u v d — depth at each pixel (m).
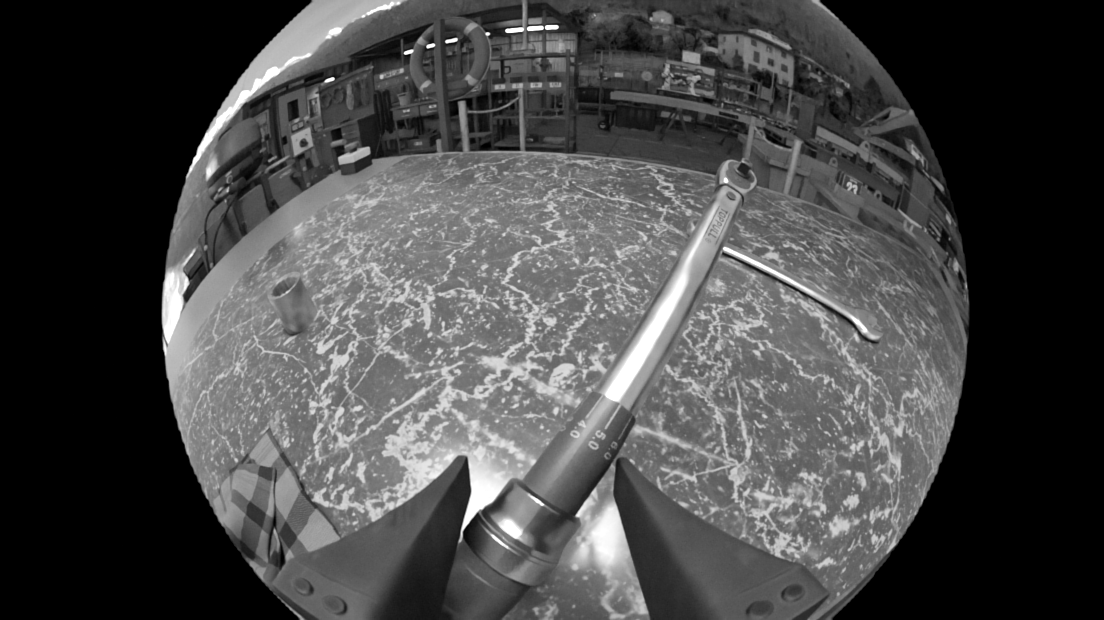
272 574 0.064
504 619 0.109
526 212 0.426
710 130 6.490
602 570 0.132
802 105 4.408
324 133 3.806
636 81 25.646
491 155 0.664
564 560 0.137
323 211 0.492
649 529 0.061
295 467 0.155
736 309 0.284
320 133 3.788
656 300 0.115
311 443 0.172
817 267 0.351
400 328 0.262
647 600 0.052
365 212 0.461
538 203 0.448
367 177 0.628
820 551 0.114
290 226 0.465
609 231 0.386
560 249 0.354
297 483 0.140
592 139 4.533
